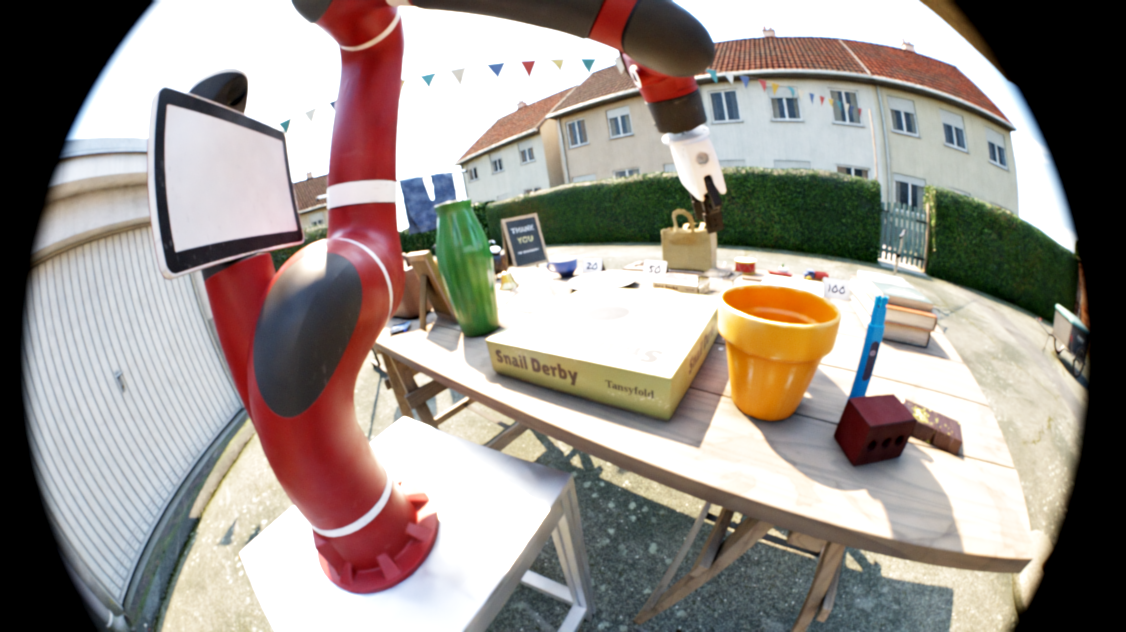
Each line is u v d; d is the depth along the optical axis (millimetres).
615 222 6788
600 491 1151
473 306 657
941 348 324
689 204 5557
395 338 788
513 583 344
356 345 265
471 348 640
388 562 318
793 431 292
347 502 286
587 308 559
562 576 857
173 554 676
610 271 1077
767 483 245
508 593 335
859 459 218
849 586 533
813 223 4137
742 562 761
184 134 89
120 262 722
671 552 864
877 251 3476
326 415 244
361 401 2058
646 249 5746
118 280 725
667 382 328
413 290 893
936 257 2621
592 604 674
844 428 246
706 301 512
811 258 4071
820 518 193
